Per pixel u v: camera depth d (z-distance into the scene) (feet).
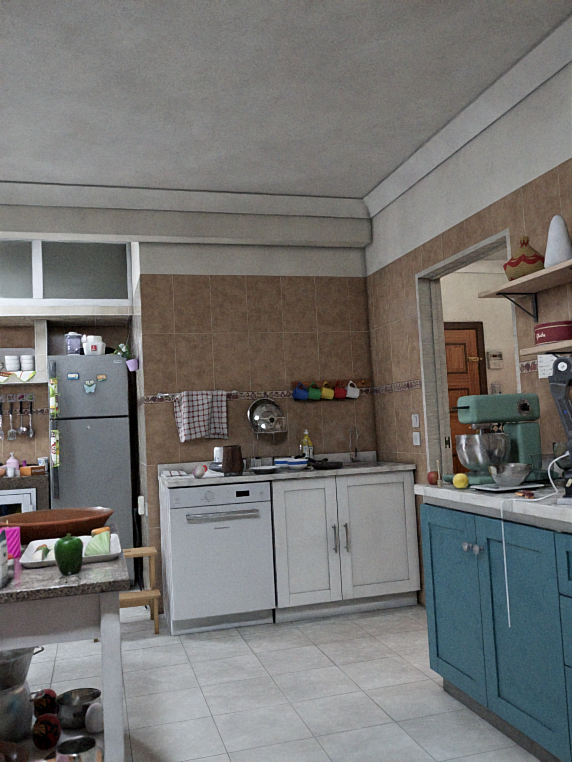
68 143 11.577
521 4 8.280
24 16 8.027
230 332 14.938
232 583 12.588
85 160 12.330
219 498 12.634
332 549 13.183
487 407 9.028
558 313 9.412
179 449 14.431
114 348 18.712
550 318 9.579
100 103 10.232
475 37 8.953
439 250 12.563
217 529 12.591
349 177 13.855
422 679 9.832
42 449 17.994
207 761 7.727
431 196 12.794
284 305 15.330
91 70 9.292
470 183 11.477
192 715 8.990
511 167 10.355
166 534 12.923
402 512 13.674
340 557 13.215
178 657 11.311
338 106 10.715
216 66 9.350
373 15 8.353
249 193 14.453
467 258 11.977
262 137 11.725
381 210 14.986
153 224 14.167
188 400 14.260
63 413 16.091
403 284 14.051
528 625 7.224
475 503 7.984
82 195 13.675
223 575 12.554
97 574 5.755
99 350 16.845
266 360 15.112
